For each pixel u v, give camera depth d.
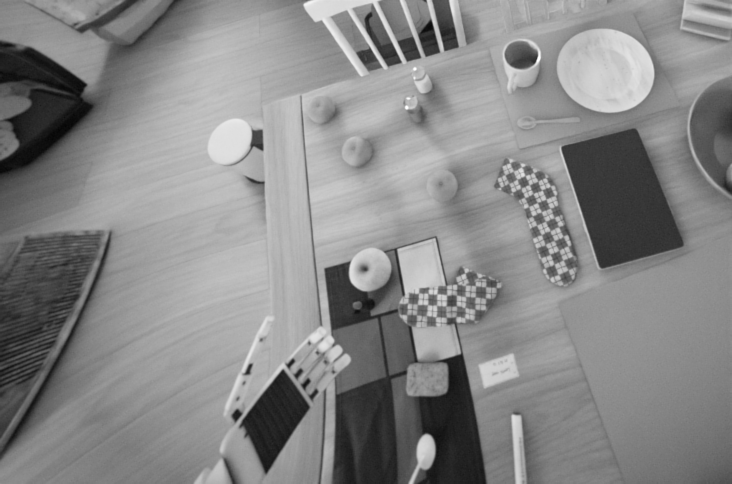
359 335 0.810
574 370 0.744
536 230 0.860
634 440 0.699
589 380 0.732
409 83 1.063
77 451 1.466
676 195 0.862
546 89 1.006
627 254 0.815
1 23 2.389
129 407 1.477
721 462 0.690
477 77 1.048
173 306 1.578
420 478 0.713
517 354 0.765
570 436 0.709
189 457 1.395
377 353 0.792
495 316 0.800
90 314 1.618
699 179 0.871
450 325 0.801
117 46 2.231
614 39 1.031
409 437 0.732
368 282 0.796
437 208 0.911
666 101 0.957
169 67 2.119
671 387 0.719
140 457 1.423
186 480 1.379
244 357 1.468
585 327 0.769
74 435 1.483
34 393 1.529
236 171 1.632
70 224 1.789
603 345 0.753
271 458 0.671
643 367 0.732
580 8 1.452
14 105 1.997
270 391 0.692
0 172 1.916
